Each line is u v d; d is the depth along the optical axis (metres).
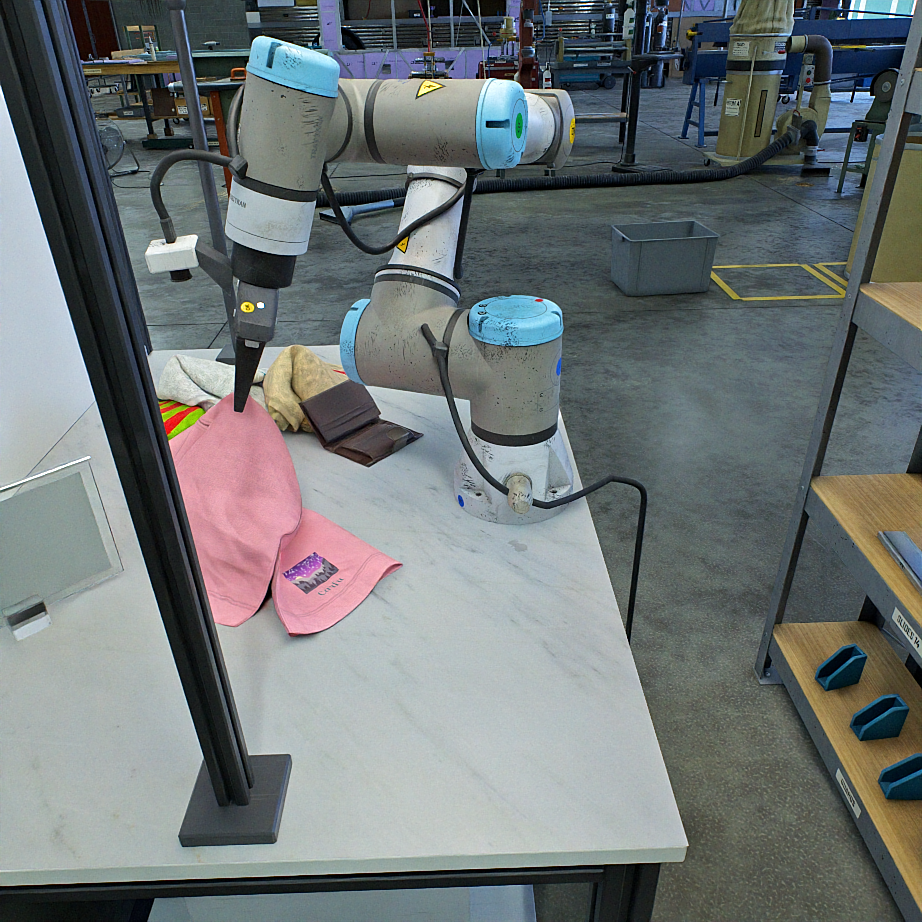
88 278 0.311
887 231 3.885
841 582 1.968
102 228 0.308
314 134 0.534
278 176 0.537
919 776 1.239
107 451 0.912
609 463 2.515
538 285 4.188
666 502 2.307
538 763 0.518
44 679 0.595
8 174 0.847
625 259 3.943
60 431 0.941
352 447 0.886
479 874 0.494
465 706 0.562
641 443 2.627
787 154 6.983
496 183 6.374
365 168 7.610
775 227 5.183
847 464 2.475
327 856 0.464
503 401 0.713
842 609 1.880
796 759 1.507
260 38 0.509
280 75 0.506
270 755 0.514
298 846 0.470
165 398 0.922
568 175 7.029
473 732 0.541
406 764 0.519
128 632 0.639
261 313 0.566
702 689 1.668
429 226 0.756
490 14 18.538
